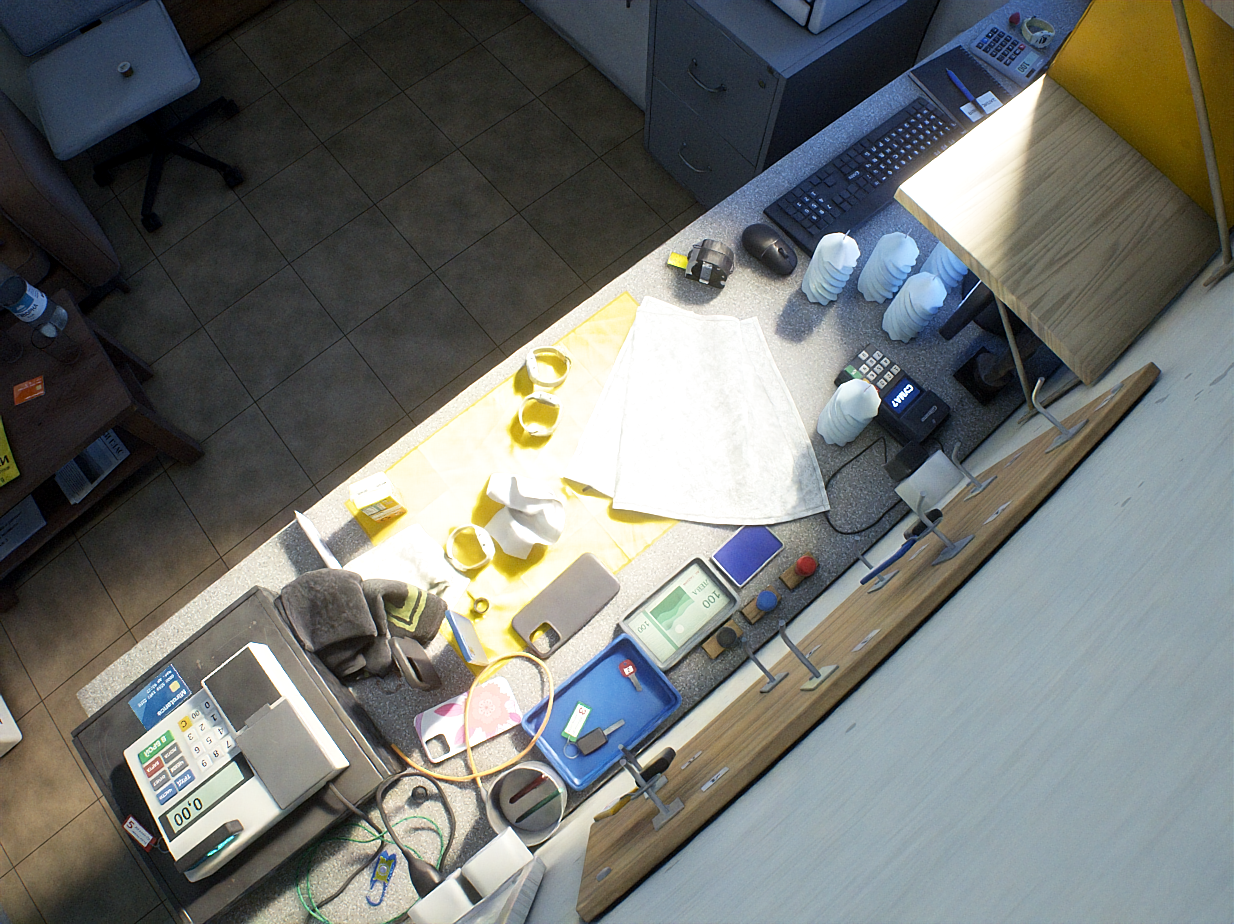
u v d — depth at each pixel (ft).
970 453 4.258
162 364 7.546
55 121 6.635
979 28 5.029
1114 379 2.249
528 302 7.719
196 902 3.223
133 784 3.367
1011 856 0.559
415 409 7.401
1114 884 0.434
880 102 4.821
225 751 3.253
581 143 8.266
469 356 7.554
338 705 3.482
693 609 3.901
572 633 3.848
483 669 3.809
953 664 1.132
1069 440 1.692
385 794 3.661
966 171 2.699
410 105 8.430
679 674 3.827
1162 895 0.391
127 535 7.048
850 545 4.008
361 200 8.072
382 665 3.705
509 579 3.958
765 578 3.961
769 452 4.134
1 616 6.815
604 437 4.155
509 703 3.753
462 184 8.120
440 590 3.888
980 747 0.791
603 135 8.297
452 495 4.082
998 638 1.067
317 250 7.902
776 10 5.879
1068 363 2.536
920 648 1.377
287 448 7.292
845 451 4.152
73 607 6.849
